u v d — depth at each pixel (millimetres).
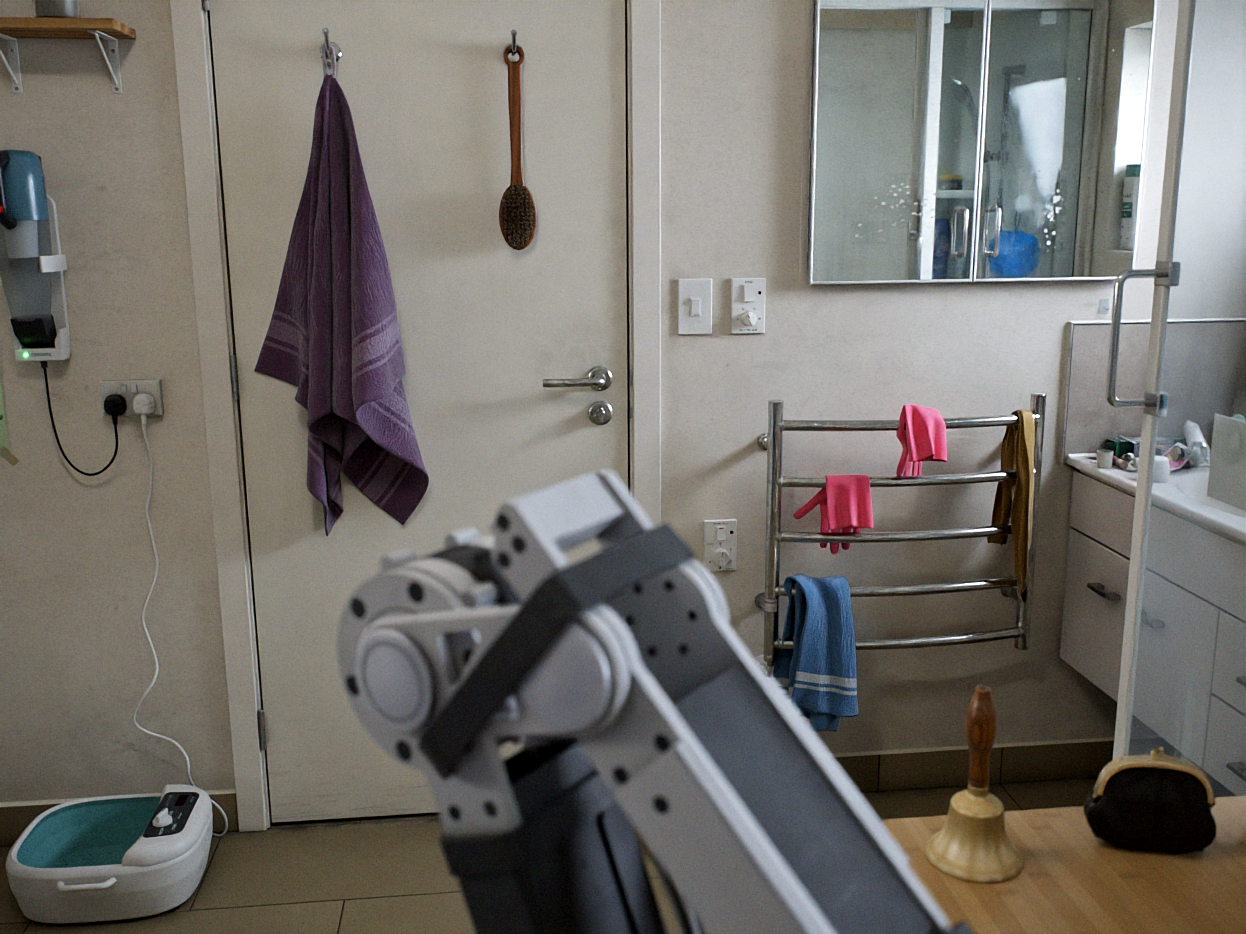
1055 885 989
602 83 2393
